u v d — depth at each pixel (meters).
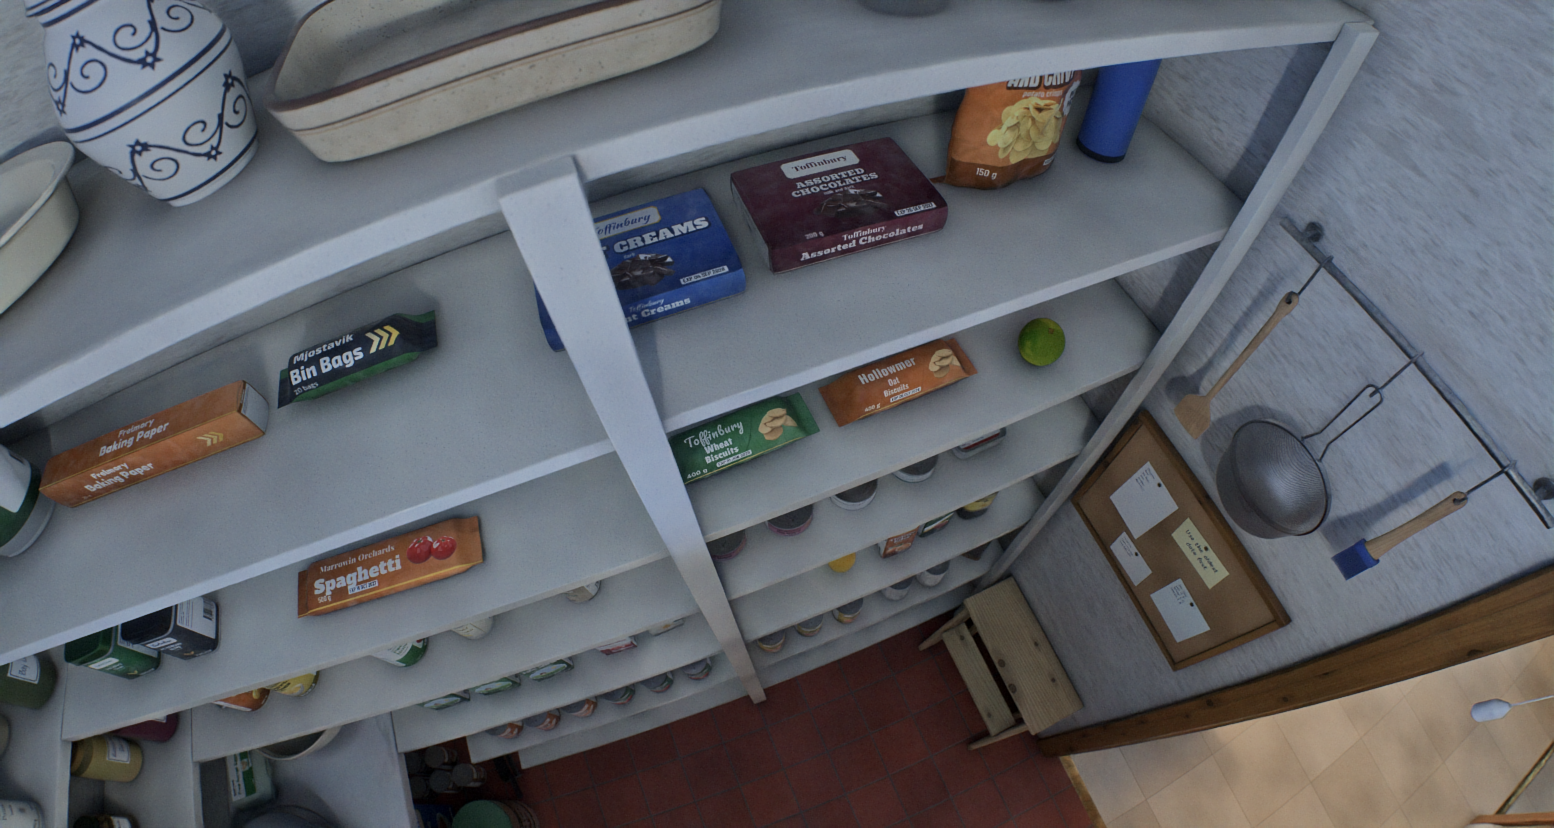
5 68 0.339
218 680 0.694
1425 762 1.639
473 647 0.996
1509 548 0.465
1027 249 0.659
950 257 0.656
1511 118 0.369
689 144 0.353
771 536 1.088
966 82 0.382
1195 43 0.412
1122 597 1.261
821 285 0.641
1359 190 0.544
